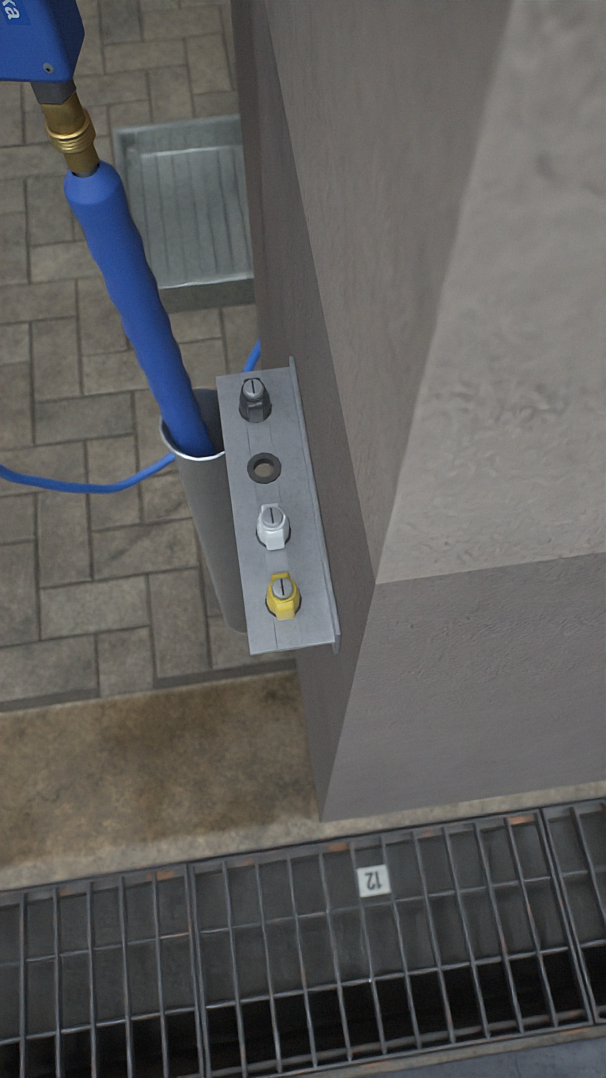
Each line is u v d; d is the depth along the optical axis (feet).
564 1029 4.191
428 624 1.123
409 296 0.562
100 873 4.476
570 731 2.406
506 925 5.255
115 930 5.261
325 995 5.116
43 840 4.540
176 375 2.275
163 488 5.351
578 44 0.342
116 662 4.916
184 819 4.574
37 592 5.097
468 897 5.317
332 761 2.393
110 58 6.844
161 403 2.382
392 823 4.557
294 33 0.987
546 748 2.727
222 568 3.484
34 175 6.379
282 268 1.694
